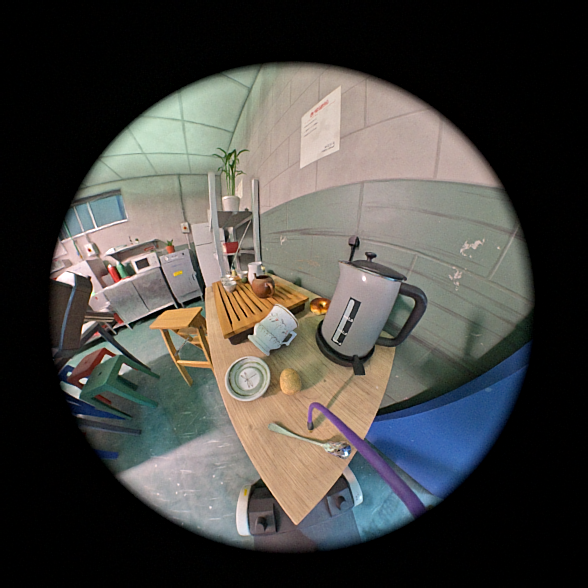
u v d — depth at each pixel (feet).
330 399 0.528
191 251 4.830
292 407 0.496
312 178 0.928
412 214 0.454
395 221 0.591
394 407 1.025
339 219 0.999
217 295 1.249
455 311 0.394
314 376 0.669
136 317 3.004
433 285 0.521
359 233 0.910
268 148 1.018
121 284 2.027
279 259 2.235
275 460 0.254
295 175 1.055
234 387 0.536
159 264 3.429
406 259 0.655
